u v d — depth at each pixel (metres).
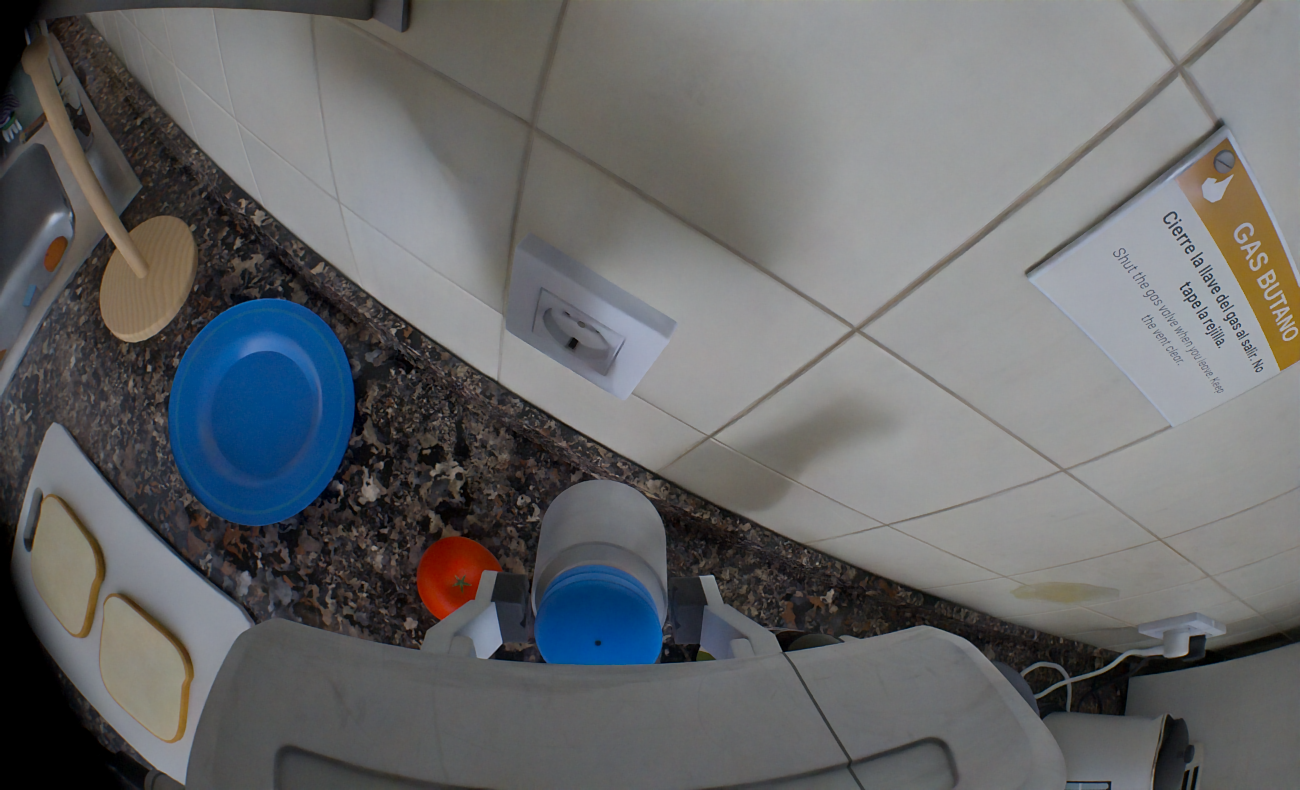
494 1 0.132
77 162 0.103
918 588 0.455
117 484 0.157
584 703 0.085
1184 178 0.105
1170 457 0.196
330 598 0.249
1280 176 0.090
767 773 0.074
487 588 0.124
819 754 0.080
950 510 0.299
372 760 0.051
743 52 0.129
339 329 0.345
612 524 0.170
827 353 0.218
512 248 0.231
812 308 0.199
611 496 0.203
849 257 0.174
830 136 0.142
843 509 0.342
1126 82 0.098
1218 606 0.345
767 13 0.119
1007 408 0.208
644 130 0.159
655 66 0.140
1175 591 0.329
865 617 0.459
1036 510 0.270
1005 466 0.243
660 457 0.368
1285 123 0.080
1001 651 0.511
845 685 0.101
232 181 0.298
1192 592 0.325
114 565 0.122
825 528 0.382
